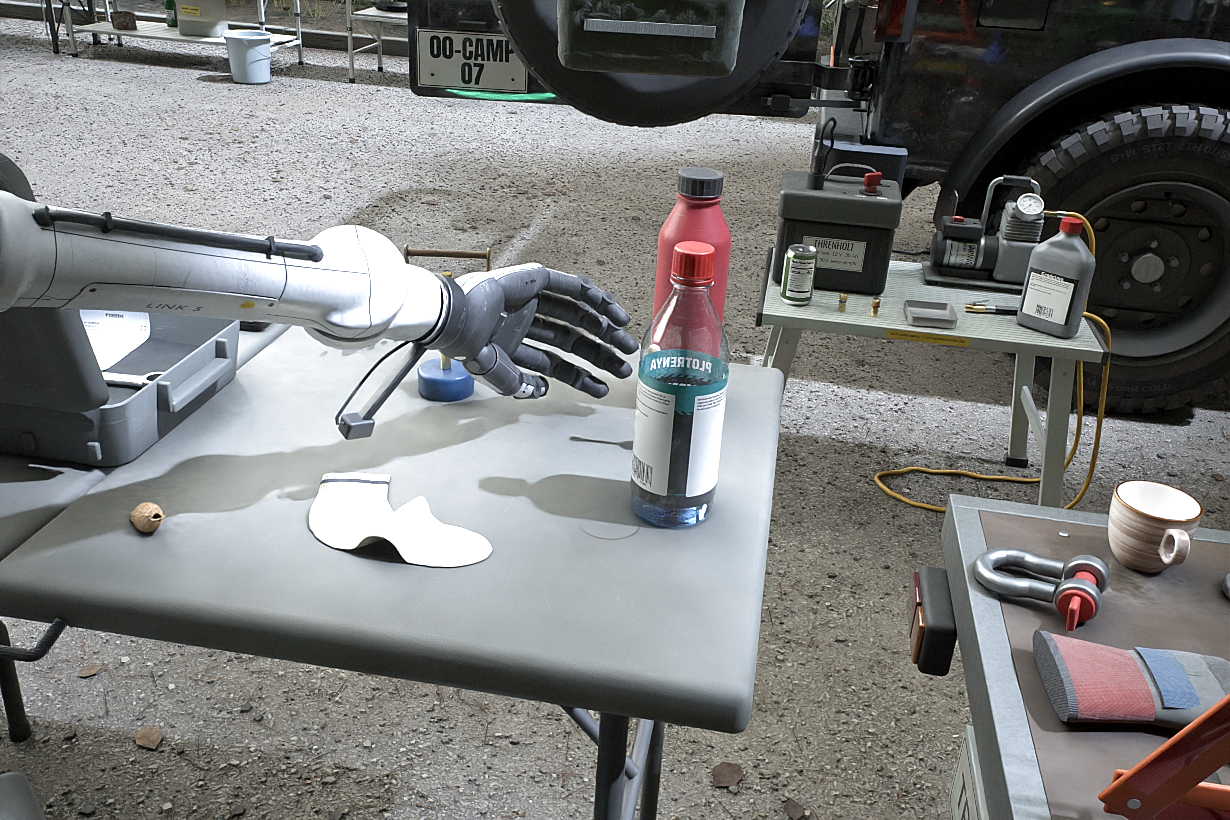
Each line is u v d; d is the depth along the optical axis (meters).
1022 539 1.241
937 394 3.098
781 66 3.040
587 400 1.199
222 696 1.842
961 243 2.430
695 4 2.516
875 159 2.890
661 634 0.839
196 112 5.764
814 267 2.255
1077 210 2.813
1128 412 3.020
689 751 1.780
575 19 2.529
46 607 0.861
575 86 2.785
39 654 0.851
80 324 0.905
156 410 1.043
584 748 1.778
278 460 1.044
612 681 0.798
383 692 1.870
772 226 4.493
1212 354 2.906
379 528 0.902
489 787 1.693
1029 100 2.803
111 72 6.572
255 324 1.312
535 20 2.714
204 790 1.659
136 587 0.856
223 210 4.268
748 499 1.028
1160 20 2.739
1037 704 0.991
